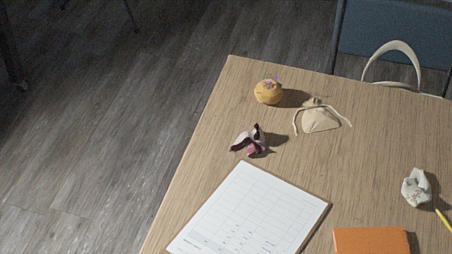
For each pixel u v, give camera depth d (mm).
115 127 2423
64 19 2958
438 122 1389
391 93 1460
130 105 2515
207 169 1285
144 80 2627
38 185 2206
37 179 2226
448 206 1212
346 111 1413
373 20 1713
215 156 1311
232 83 1481
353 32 1754
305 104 1423
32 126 2425
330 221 1189
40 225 2077
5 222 2083
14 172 2249
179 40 2831
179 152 2329
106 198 2168
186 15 2976
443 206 1212
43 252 1998
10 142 2360
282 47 2797
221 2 3060
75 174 2246
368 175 1274
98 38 2844
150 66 2695
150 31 2882
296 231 1167
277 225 1177
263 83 1417
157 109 2498
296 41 2831
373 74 2666
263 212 1200
